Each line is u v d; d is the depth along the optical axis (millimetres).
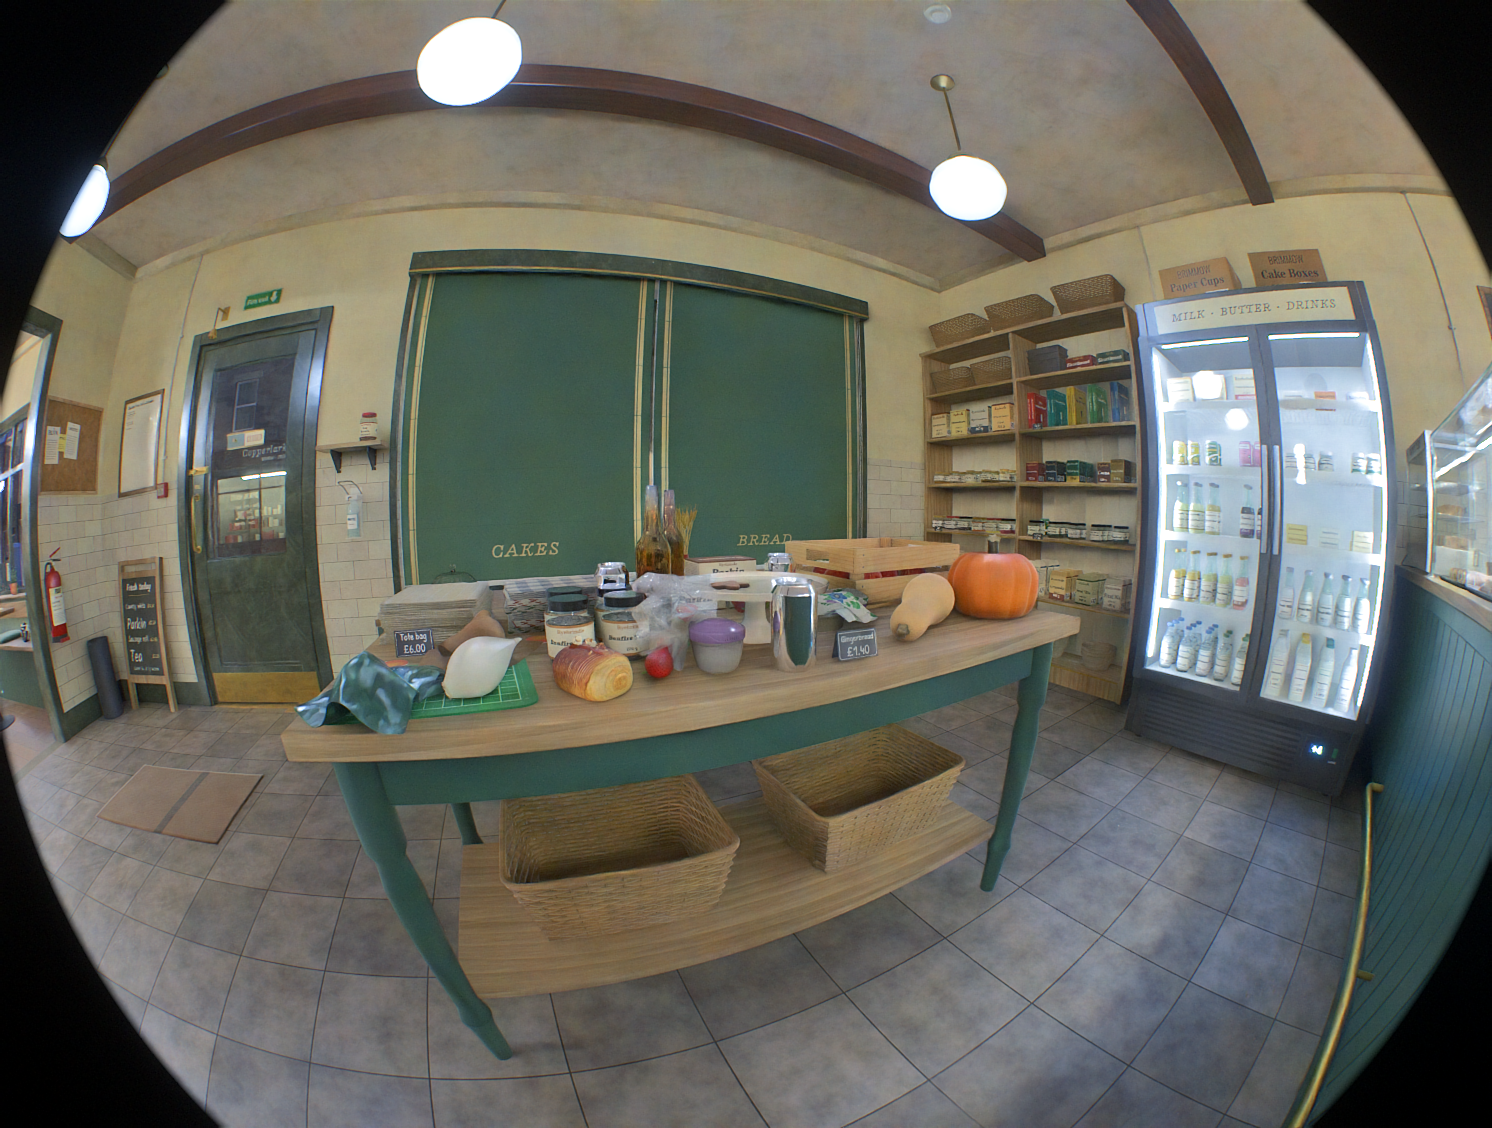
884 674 698
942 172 1291
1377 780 592
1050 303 2528
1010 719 2184
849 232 2803
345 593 1970
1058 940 822
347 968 568
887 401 3364
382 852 428
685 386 2699
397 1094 312
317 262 1580
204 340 1245
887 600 1151
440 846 1152
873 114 1588
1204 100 679
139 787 601
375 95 811
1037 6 687
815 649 691
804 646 674
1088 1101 349
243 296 1351
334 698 367
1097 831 1217
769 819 1225
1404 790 345
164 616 1267
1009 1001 679
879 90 1409
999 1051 552
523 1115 388
